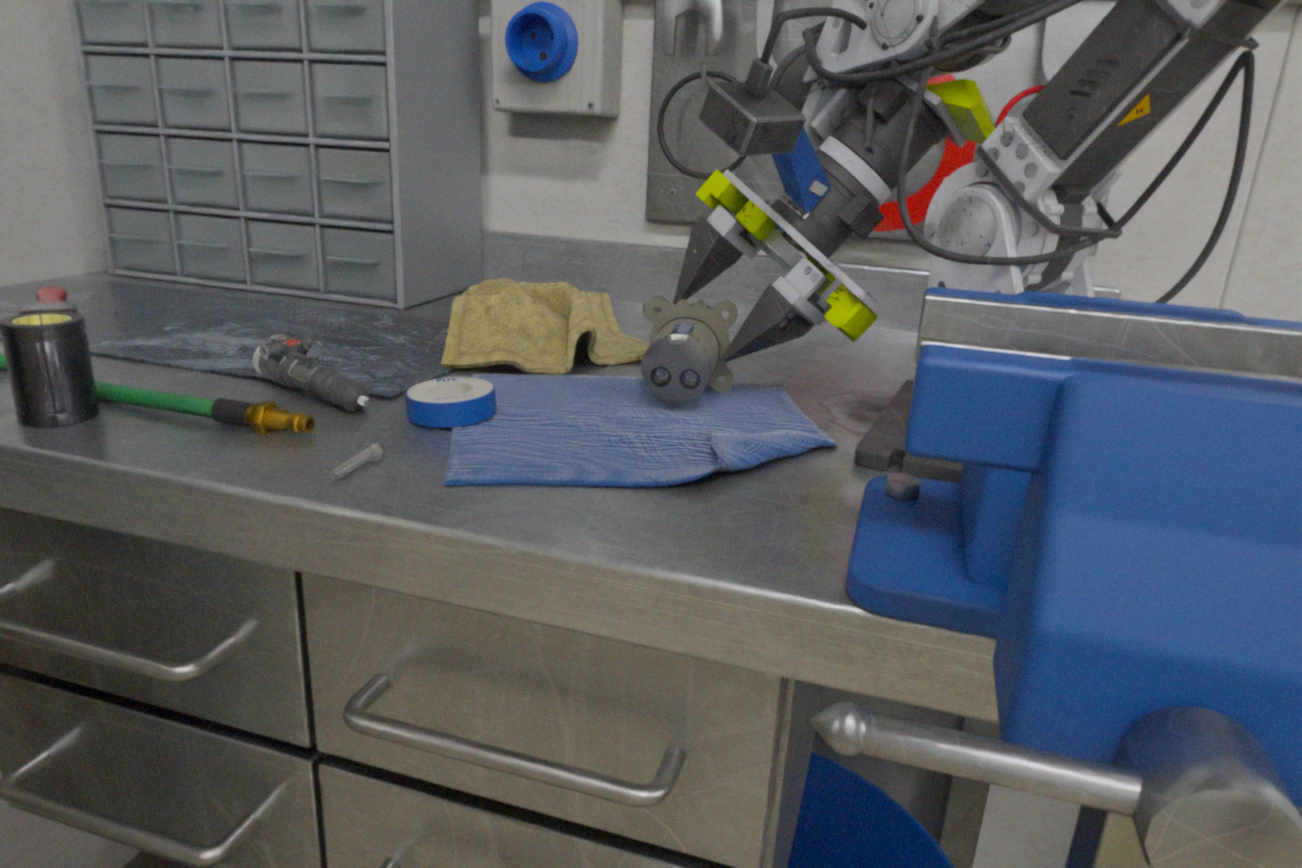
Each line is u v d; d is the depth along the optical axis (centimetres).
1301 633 19.2
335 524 41.6
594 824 44.6
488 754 40.6
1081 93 44.4
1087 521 20.6
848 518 43.2
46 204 92.0
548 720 43.5
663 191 91.6
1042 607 20.6
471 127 91.5
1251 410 19.6
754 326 58.2
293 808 51.1
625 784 39.1
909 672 35.0
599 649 41.3
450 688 44.8
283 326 74.4
